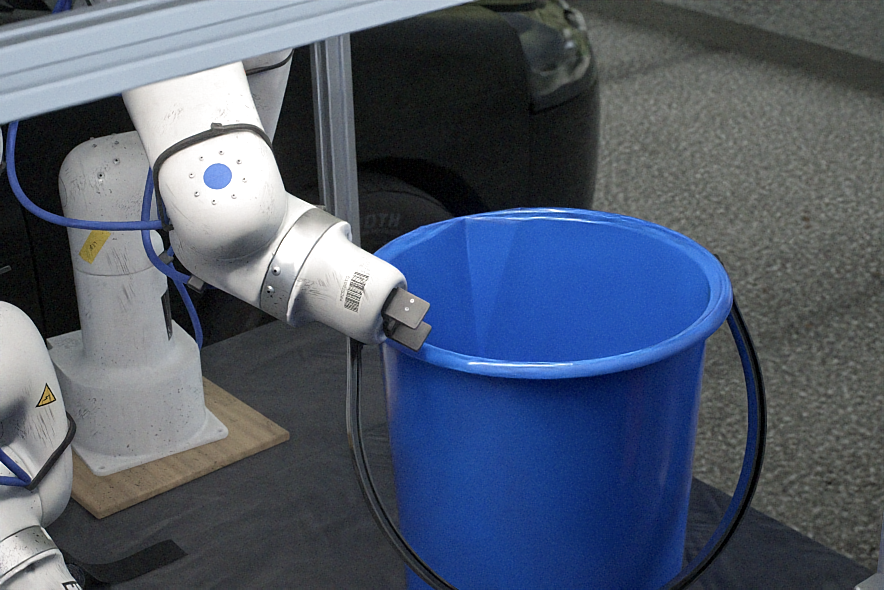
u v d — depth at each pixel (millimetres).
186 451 1506
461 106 2763
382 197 2707
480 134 2811
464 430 1146
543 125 2918
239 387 1631
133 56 687
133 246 1431
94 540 1397
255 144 1056
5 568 1101
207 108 1059
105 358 1472
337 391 1619
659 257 1285
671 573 1253
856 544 2864
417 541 1237
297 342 1714
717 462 3115
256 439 1522
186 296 1484
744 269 3873
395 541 1162
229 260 1069
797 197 4253
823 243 3994
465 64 2760
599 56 5340
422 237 1291
